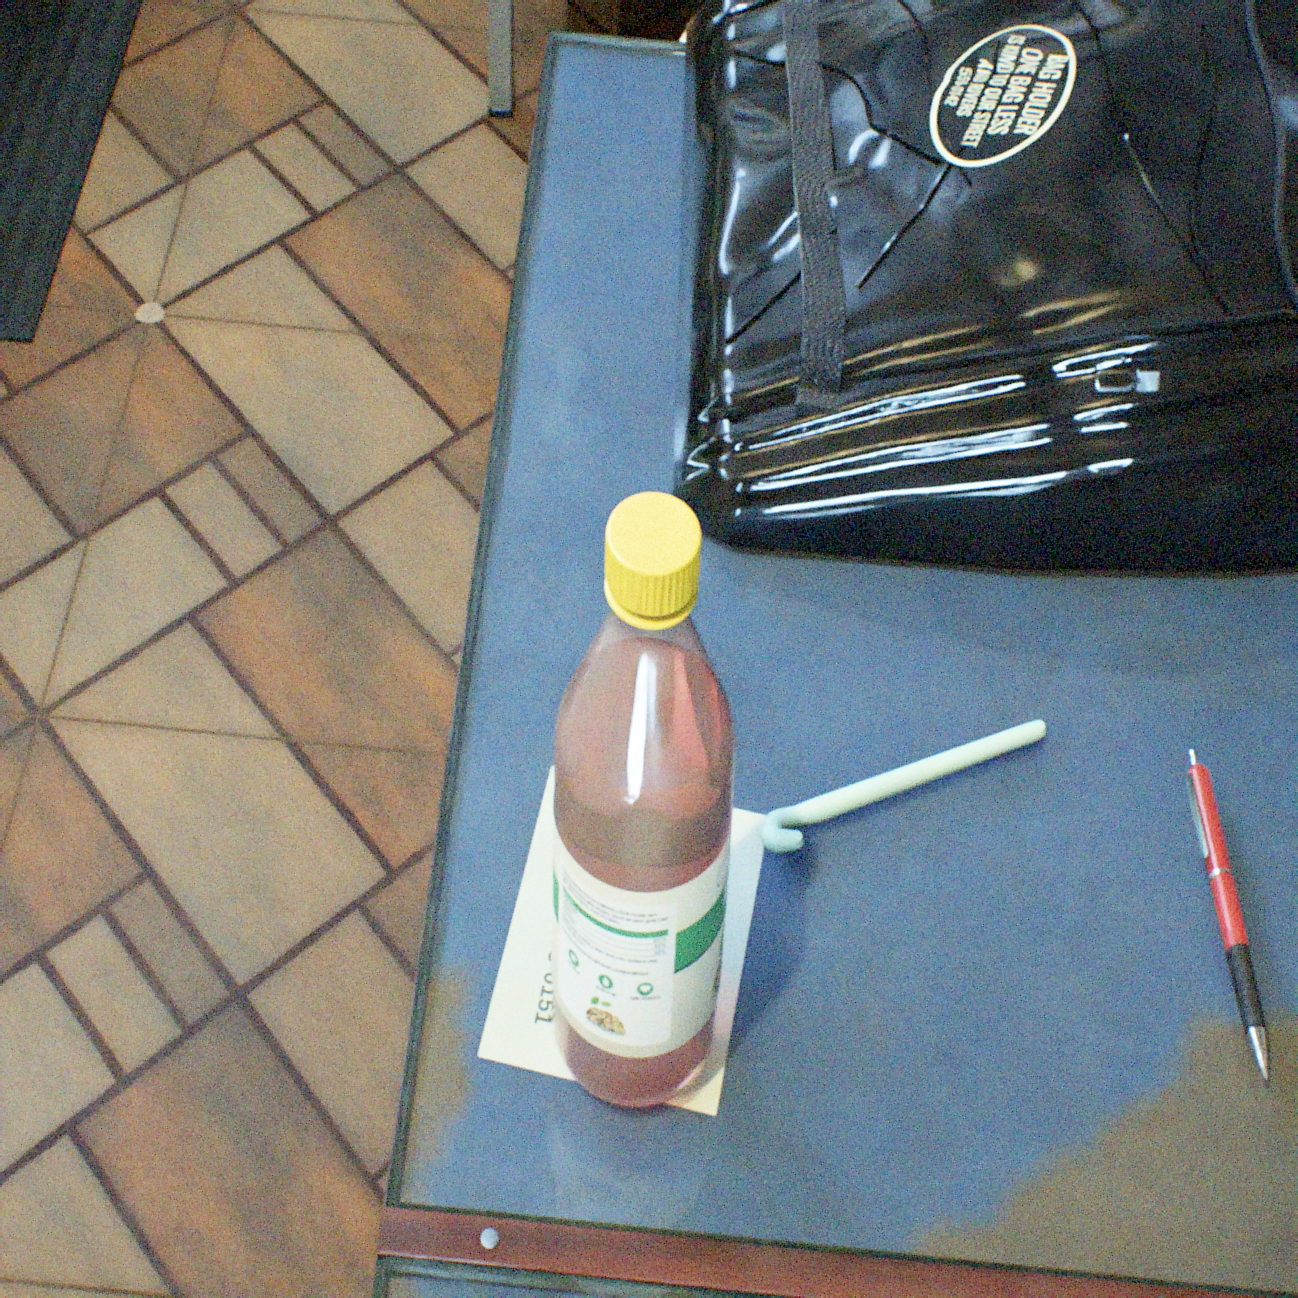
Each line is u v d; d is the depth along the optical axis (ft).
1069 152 3.634
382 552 7.959
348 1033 6.791
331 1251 6.367
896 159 3.729
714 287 3.762
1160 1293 2.848
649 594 2.534
